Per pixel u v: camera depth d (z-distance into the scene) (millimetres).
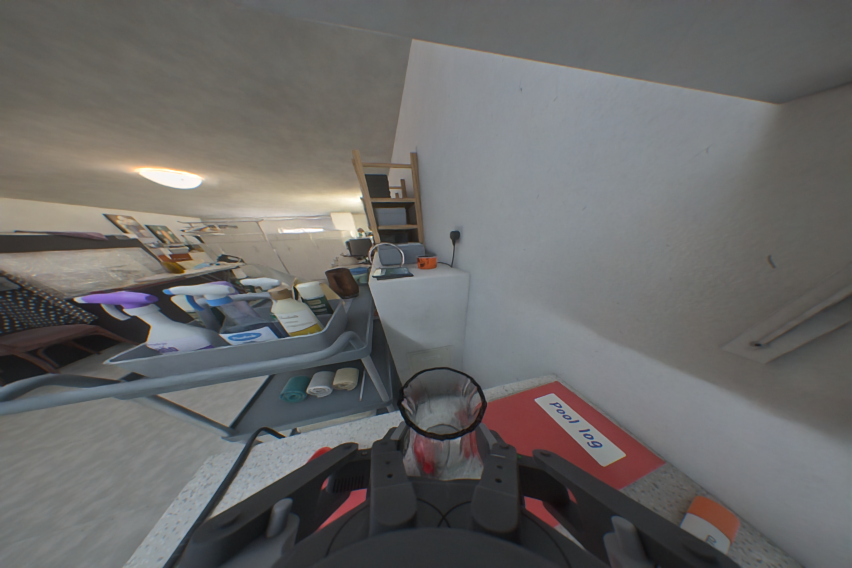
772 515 160
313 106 942
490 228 458
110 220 3114
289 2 57
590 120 217
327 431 270
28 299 1251
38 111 893
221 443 902
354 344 412
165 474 789
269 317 563
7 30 563
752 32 73
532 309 383
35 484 775
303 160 1576
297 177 1995
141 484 759
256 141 1246
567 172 255
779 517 157
